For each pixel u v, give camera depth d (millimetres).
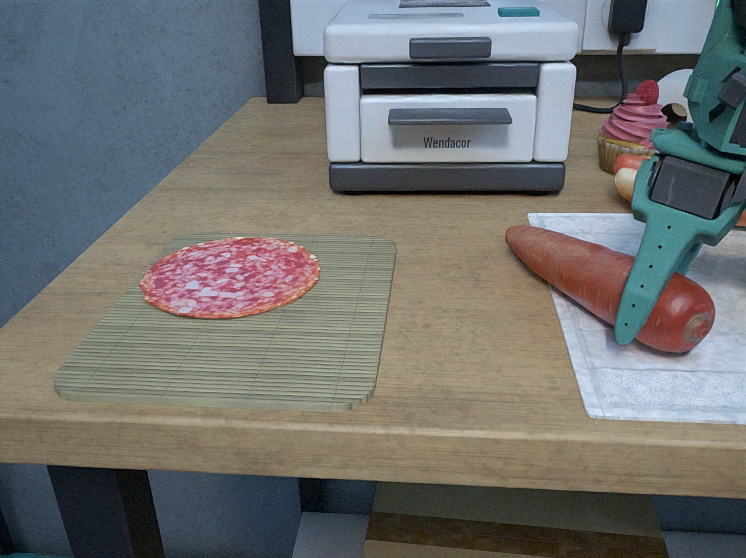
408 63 537
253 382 344
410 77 536
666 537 1118
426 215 545
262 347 372
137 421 327
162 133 987
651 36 797
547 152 554
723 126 309
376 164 568
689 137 345
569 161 660
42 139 1007
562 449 312
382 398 337
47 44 945
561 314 401
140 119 980
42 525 1366
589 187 595
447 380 349
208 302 413
